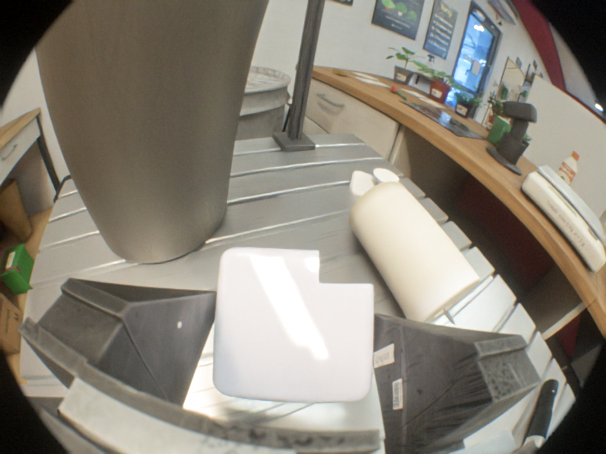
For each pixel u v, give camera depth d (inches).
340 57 55.19
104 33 2.48
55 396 3.66
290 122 16.02
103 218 6.46
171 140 5.34
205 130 5.96
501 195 14.05
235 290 4.89
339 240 11.07
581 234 8.90
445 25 54.74
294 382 4.22
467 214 39.01
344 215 12.82
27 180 32.50
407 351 3.32
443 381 2.22
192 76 4.41
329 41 50.53
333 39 50.41
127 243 7.40
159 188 6.19
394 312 8.75
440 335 2.61
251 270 5.05
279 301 4.83
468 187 37.55
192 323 3.56
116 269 8.46
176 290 3.67
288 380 4.23
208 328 4.51
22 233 29.47
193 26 3.42
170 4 2.72
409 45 58.58
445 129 20.13
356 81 29.09
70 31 2.06
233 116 6.86
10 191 23.49
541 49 73.65
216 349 4.44
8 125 18.32
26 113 22.09
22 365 3.60
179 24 3.20
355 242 11.12
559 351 19.92
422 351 2.91
